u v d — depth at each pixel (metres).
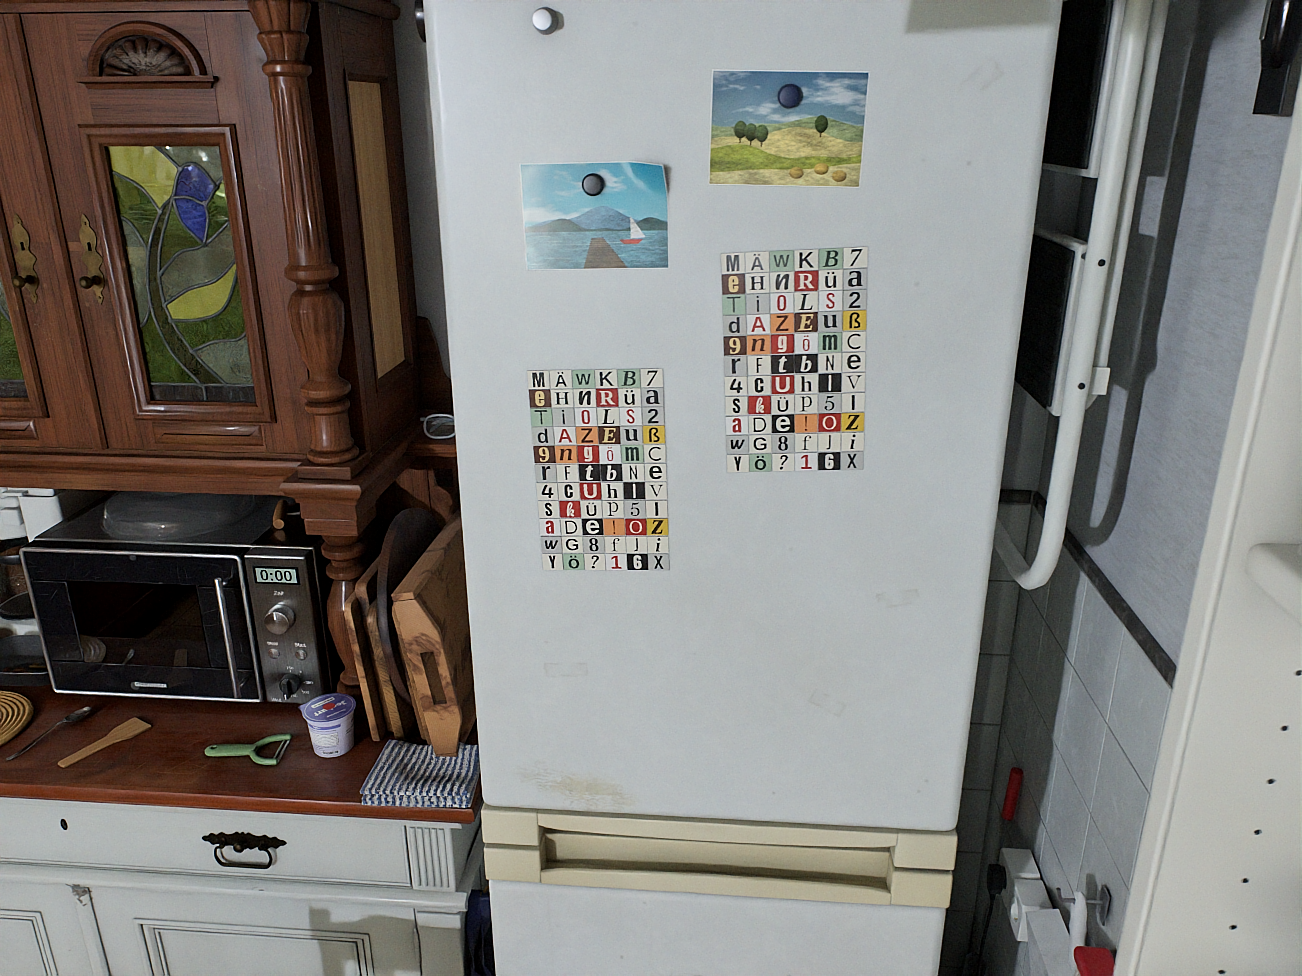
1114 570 1.381
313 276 1.329
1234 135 1.079
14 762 1.456
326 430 1.410
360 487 1.403
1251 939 0.544
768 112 0.948
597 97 0.957
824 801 1.216
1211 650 0.487
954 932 2.079
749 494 1.085
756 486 1.081
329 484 1.406
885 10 0.910
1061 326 1.101
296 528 1.576
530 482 1.103
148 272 1.439
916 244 0.979
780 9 0.917
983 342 1.006
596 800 1.245
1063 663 1.557
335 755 1.464
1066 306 1.094
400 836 1.424
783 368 1.032
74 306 1.451
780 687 1.166
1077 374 1.058
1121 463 1.367
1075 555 1.507
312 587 1.511
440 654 1.383
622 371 1.048
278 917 1.498
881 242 0.981
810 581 1.115
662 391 1.052
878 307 1.003
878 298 1.000
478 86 0.963
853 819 1.221
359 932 1.494
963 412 1.033
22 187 1.403
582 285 1.022
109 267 1.422
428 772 1.410
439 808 1.361
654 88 0.950
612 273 1.015
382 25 1.515
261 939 1.530
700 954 1.317
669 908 1.295
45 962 1.575
